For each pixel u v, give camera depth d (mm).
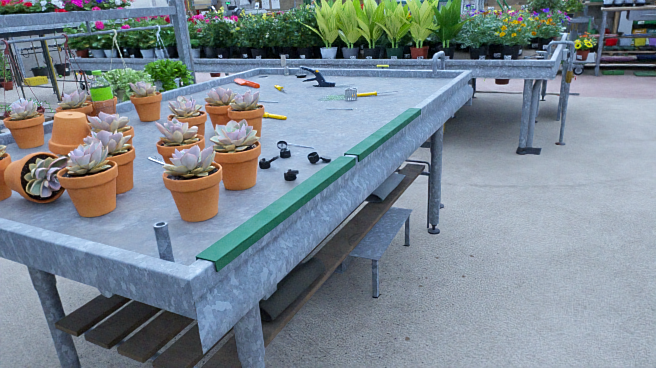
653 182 2757
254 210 935
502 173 3026
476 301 1799
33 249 816
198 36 4388
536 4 4428
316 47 4140
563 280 1894
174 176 896
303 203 899
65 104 1553
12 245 846
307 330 1696
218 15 4341
